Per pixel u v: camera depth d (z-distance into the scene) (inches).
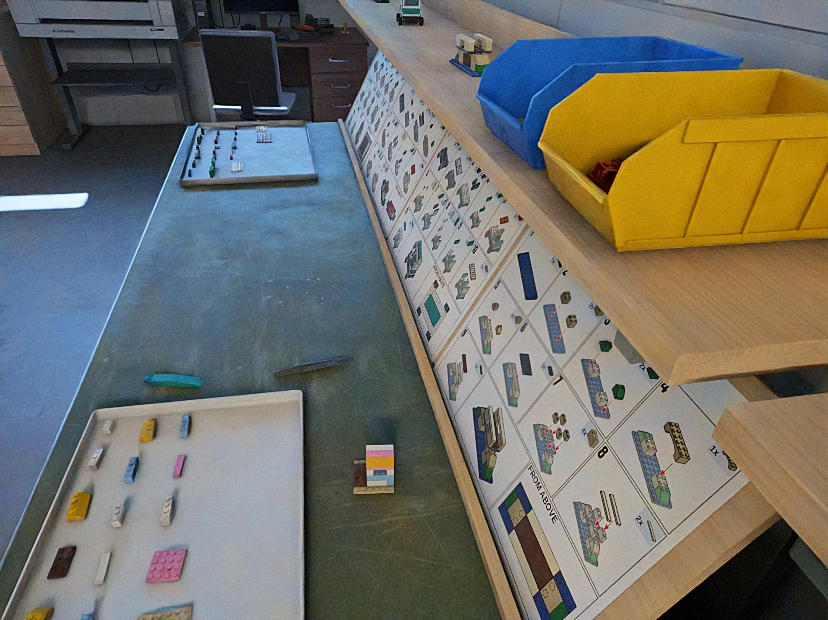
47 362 84.72
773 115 11.32
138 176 146.81
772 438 8.12
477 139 19.42
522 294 27.82
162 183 143.42
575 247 12.91
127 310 37.68
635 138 15.43
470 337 30.79
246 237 46.92
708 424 17.36
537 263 27.53
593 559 19.48
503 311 28.80
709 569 16.23
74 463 26.39
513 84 19.34
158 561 22.73
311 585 22.30
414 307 38.23
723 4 18.93
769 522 15.33
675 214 12.24
